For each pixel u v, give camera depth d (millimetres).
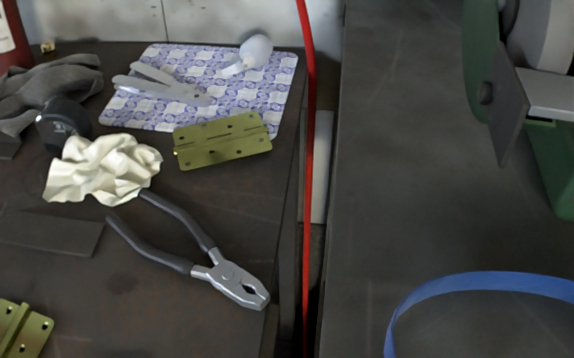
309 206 834
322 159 842
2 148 528
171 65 642
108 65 651
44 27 700
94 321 384
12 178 499
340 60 694
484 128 403
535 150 368
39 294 400
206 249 423
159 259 415
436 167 369
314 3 633
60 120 486
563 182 312
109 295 402
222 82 613
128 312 392
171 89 585
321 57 694
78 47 691
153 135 546
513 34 276
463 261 309
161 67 640
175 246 440
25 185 492
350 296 292
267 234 450
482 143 389
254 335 380
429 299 290
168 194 484
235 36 685
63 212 466
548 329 271
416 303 288
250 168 509
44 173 505
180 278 416
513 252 313
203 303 400
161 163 515
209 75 624
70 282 410
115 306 395
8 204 473
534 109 216
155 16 673
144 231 451
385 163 372
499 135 249
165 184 493
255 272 422
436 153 380
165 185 492
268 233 451
